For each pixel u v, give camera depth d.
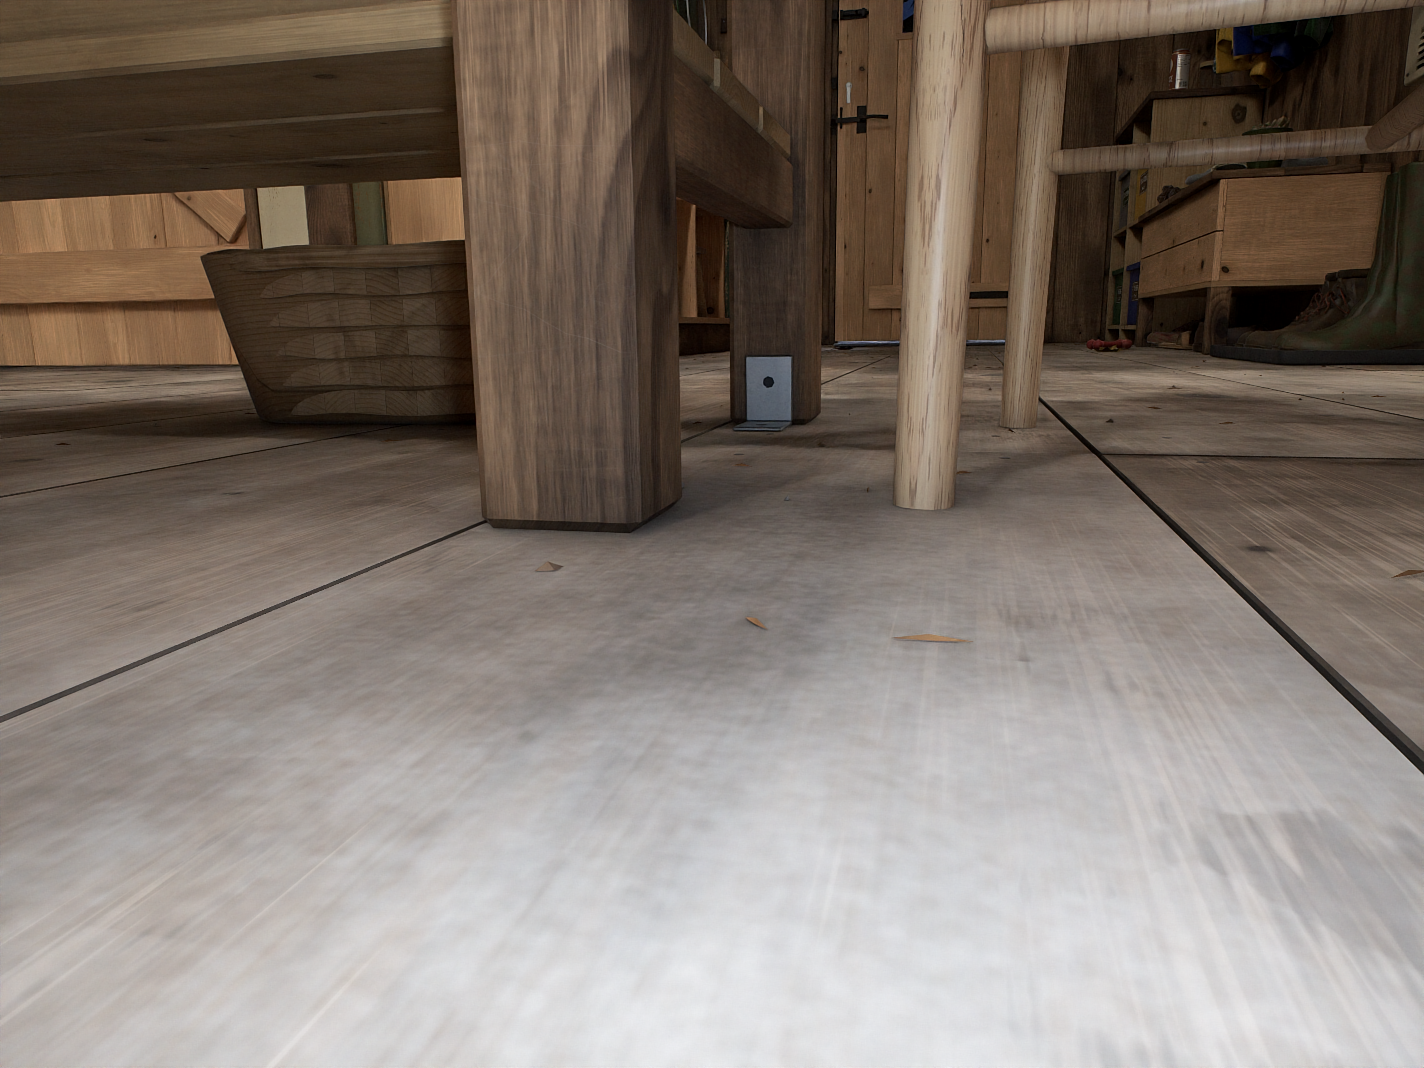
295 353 0.887
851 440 0.729
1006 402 0.800
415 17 0.461
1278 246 2.486
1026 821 0.165
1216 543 0.373
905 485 0.448
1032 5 0.403
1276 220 2.476
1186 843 0.157
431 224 2.208
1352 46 2.688
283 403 0.910
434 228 2.208
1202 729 0.201
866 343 4.831
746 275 0.830
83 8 0.541
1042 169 0.751
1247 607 0.287
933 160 0.415
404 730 0.206
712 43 4.709
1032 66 0.739
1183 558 0.347
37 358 2.465
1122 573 0.328
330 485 0.544
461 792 0.178
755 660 0.246
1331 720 0.205
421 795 0.177
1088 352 2.929
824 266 4.789
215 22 0.488
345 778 0.184
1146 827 0.162
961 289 0.428
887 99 4.574
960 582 0.319
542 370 0.392
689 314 3.131
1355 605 0.289
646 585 0.320
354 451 0.700
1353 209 2.432
